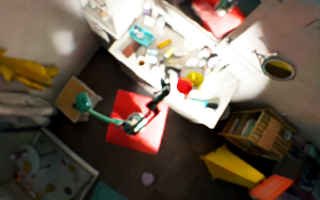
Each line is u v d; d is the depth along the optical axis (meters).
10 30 0.741
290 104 1.436
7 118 0.905
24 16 0.798
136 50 1.434
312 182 1.925
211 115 1.448
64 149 1.768
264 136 1.638
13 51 0.856
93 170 1.880
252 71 1.380
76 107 0.892
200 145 2.299
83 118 1.820
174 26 1.501
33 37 0.990
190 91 1.426
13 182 1.407
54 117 1.897
